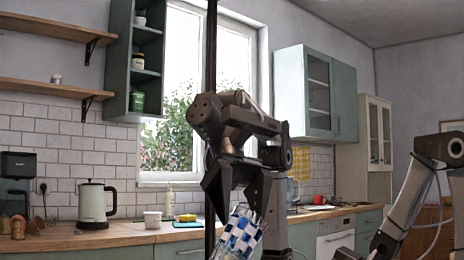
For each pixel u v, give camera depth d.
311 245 2.620
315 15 3.991
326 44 4.101
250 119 0.713
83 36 2.047
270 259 1.002
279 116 3.292
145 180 2.561
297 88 3.173
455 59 4.127
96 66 2.222
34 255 1.335
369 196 4.385
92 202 1.782
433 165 0.702
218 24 3.109
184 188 2.633
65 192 2.031
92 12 2.212
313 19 3.956
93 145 2.178
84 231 1.702
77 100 2.124
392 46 4.782
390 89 4.783
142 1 2.307
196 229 1.927
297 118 3.153
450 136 0.670
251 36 3.386
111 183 2.242
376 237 0.764
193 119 0.731
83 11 2.168
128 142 2.345
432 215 3.870
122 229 1.841
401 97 4.663
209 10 1.463
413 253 3.986
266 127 0.731
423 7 3.541
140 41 2.344
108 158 2.240
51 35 1.988
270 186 0.739
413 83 4.547
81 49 2.155
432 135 0.695
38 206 1.908
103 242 1.543
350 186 3.859
